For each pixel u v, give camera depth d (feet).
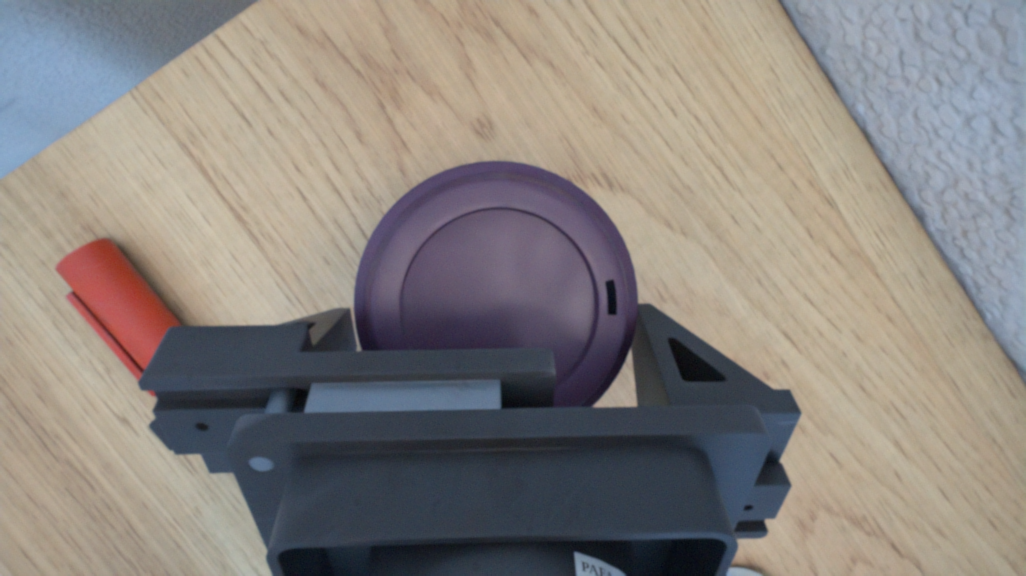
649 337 0.591
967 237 0.955
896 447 1.027
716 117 0.972
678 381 0.545
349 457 0.399
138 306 0.865
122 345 0.879
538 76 0.949
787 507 1.020
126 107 0.911
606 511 0.371
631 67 0.958
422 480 0.386
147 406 0.939
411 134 0.941
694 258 0.984
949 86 0.813
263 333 0.468
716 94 0.970
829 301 1.003
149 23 2.546
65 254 0.917
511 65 0.945
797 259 0.995
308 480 0.386
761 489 0.540
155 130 0.915
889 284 1.009
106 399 0.934
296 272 0.942
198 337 0.464
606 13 0.950
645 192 0.972
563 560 0.363
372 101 0.934
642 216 0.974
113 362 0.932
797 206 0.990
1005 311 0.986
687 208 0.978
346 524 0.363
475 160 0.950
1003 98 0.759
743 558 1.021
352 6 0.923
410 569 0.371
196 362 0.445
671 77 0.963
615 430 0.401
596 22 0.950
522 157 0.955
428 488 0.382
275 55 0.920
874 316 1.010
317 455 0.400
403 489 0.381
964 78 0.787
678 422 0.406
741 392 0.535
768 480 0.541
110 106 0.910
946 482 1.037
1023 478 1.046
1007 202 0.850
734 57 0.968
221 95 0.919
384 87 0.934
